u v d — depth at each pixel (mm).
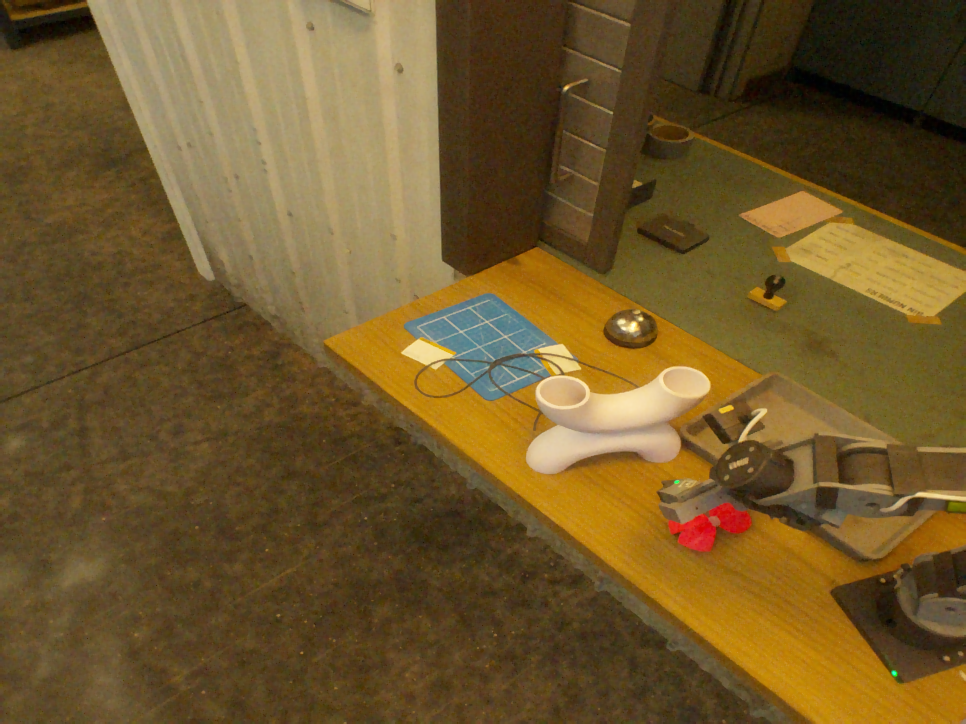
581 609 1915
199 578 1931
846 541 1013
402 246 1575
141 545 1989
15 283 2688
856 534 1066
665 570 1018
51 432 2235
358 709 1723
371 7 1146
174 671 1766
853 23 3644
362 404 2361
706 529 1045
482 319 1348
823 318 1392
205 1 1546
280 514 2072
